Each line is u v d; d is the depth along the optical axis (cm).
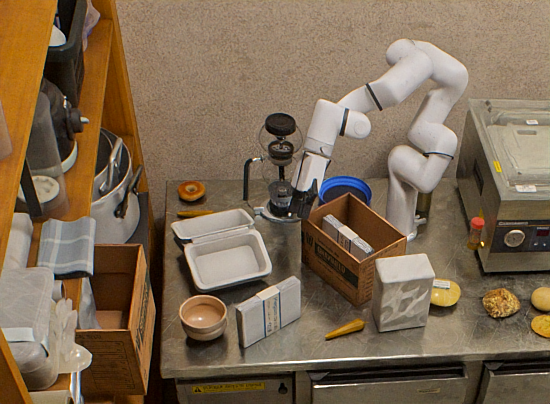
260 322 227.8
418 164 242.5
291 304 233.0
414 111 279.0
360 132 216.8
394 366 242.4
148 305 200.9
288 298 230.1
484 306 252.7
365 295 244.7
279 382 247.5
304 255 251.4
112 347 181.0
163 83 254.1
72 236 170.1
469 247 258.4
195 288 242.1
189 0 235.3
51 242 167.3
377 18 250.2
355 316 243.7
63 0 196.9
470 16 255.2
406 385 239.7
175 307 236.4
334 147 284.6
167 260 247.6
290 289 228.0
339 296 247.9
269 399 253.9
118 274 200.3
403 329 243.1
